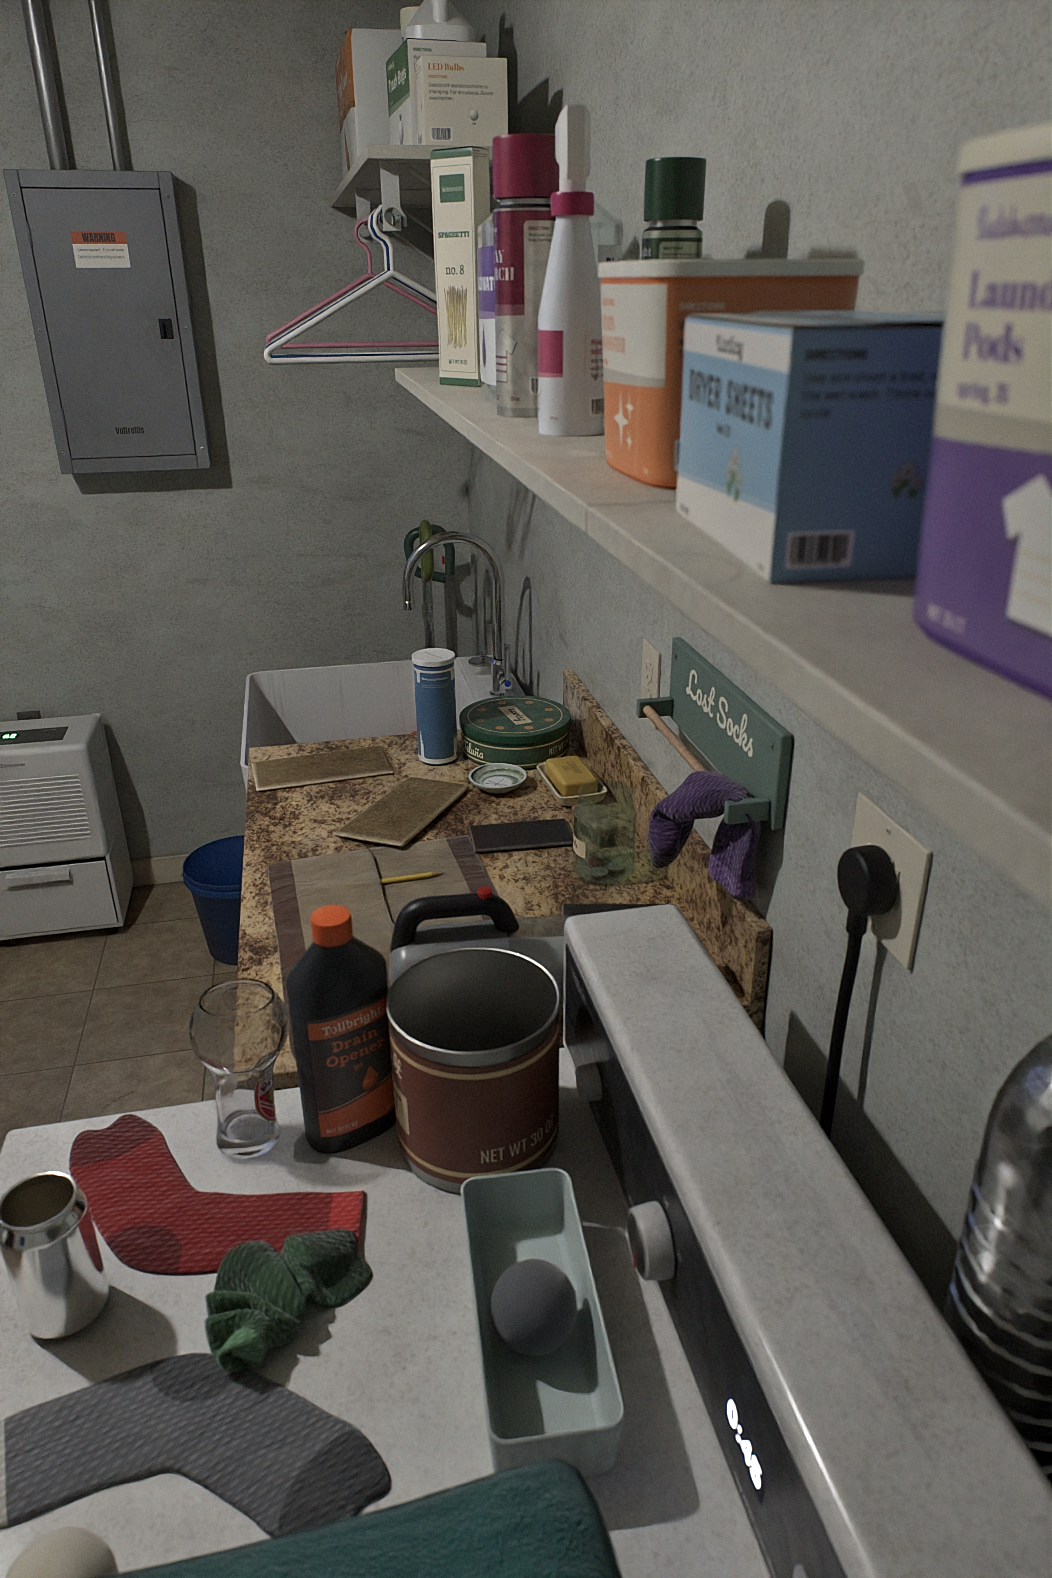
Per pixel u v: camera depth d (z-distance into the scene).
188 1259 0.903
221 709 3.096
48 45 2.339
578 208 0.877
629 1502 0.726
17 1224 0.843
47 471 2.734
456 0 2.449
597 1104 1.003
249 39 2.446
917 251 0.796
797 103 0.951
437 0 1.814
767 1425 0.638
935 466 0.389
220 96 2.479
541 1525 0.550
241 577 2.951
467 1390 0.800
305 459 2.857
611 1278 0.889
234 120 2.505
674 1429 0.772
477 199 1.292
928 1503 0.561
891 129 0.814
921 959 0.888
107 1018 2.677
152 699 3.040
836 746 0.998
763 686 1.147
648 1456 0.754
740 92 1.061
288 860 1.534
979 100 0.712
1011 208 0.330
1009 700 0.348
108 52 2.400
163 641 2.978
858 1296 0.675
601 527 0.624
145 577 2.896
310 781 1.761
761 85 1.016
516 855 1.543
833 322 0.461
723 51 1.090
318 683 2.495
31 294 2.470
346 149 2.359
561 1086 1.101
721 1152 0.788
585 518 0.657
